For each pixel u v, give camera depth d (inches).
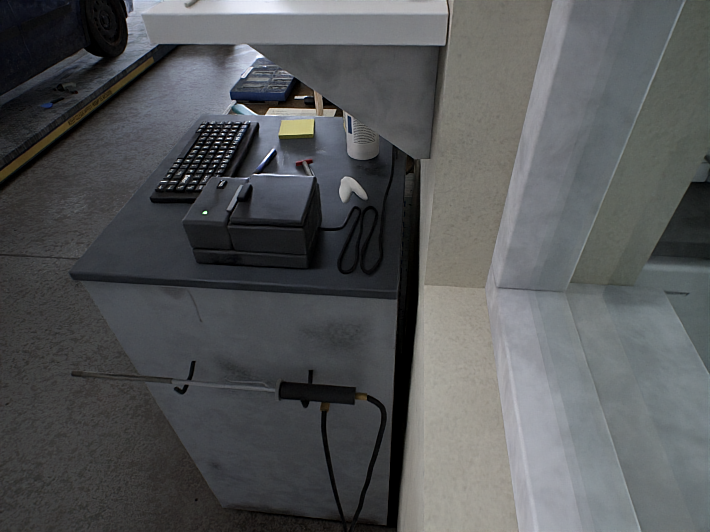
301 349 30.12
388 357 29.68
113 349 72.86
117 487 56.75
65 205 104.02
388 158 36.01
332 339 29.01
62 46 137.08
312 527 52.78
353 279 25.88
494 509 13.76
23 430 62.82
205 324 29.39
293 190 26.48
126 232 29.74
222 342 30.55
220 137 37.71
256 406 36.03
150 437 61.56
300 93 65.53
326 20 14.47
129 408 64.92
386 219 30.03
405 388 47.31
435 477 14.51
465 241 18.96
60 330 76.14
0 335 75.67
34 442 61.47
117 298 28.53
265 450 41.42
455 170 16.75
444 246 19.26
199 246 26.18
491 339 18.54
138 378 31.57
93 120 138.03
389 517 53.35
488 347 18.24
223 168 34.00
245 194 25.79
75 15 140.33
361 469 41.98
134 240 29.09
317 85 19.58
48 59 132.21
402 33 14.49
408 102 19.66
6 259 90.28
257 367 32.17
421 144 20.93
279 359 31.20
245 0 15.84
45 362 71.32
